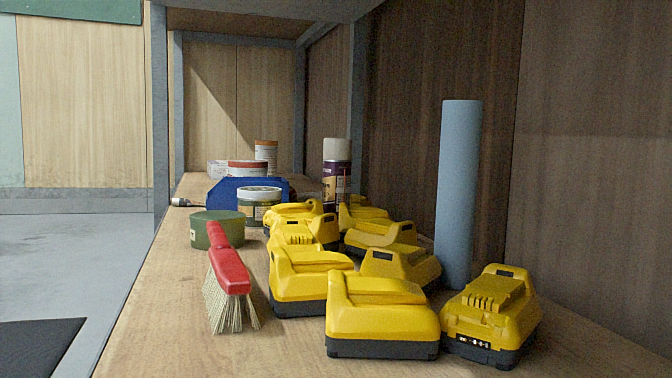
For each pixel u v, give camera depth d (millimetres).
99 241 1708
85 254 1536
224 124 2319
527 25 746
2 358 853
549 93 698
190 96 2262
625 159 573
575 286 650
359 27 1408
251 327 537
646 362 488
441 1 1017
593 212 620
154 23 1264
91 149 2182
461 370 456
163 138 1306
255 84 2333
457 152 665
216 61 2272
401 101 1223
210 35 2189
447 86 991
